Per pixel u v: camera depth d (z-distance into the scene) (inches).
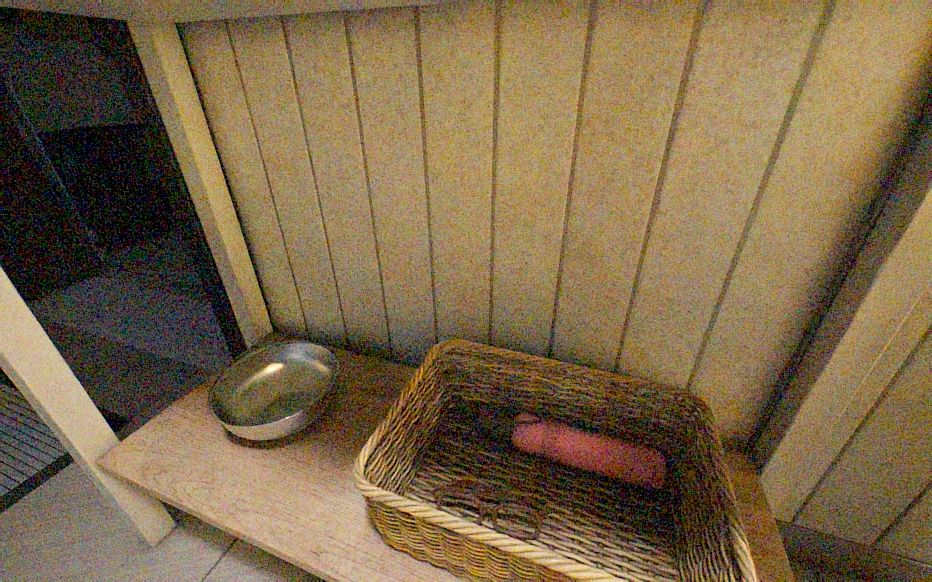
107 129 81.96
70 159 75.98
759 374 19.01
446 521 12.83
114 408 34.96
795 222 15.55
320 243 25.29
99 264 61.02
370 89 19.21
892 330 14.47
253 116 22.44
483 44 16.50
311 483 19.29
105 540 24.97
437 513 13.01
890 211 13.69
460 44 16.81
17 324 16.91
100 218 63.86
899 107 13.00
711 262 17.36
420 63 17.82
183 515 26.36
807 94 13.65
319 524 17.52
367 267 24.81
